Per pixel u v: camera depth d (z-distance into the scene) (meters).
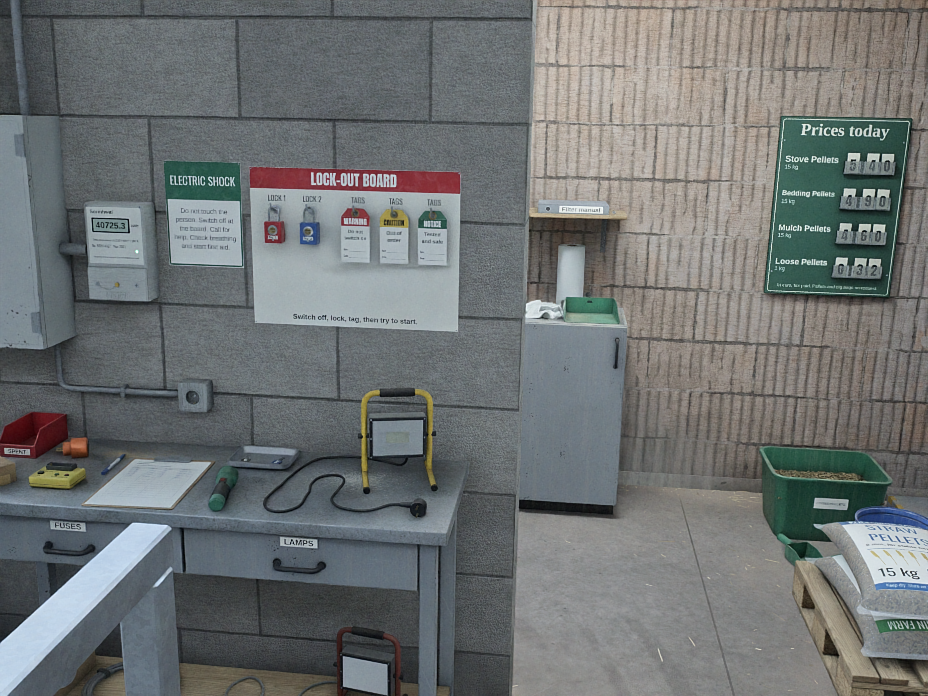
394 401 2.541
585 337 4.023
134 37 2.389
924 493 4.454
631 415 4.538
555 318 4.113
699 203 4.262
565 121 4.245
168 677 0.850
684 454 4.553
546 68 4.200
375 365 2.523
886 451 4.432
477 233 2.405
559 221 4.356
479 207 2.388
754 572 3.745
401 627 2.704
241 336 2.549
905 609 2.861
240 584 2.734
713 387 4.457
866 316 4.293
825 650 3.131
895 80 4.041
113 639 2.831
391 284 2.463
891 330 4.295
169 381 2.606
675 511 4.316
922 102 4.049
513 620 2.786
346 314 2.497
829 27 4.022
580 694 2.929
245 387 2.583
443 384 2.513
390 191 2.404
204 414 2.618
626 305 4.413
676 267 4.343
